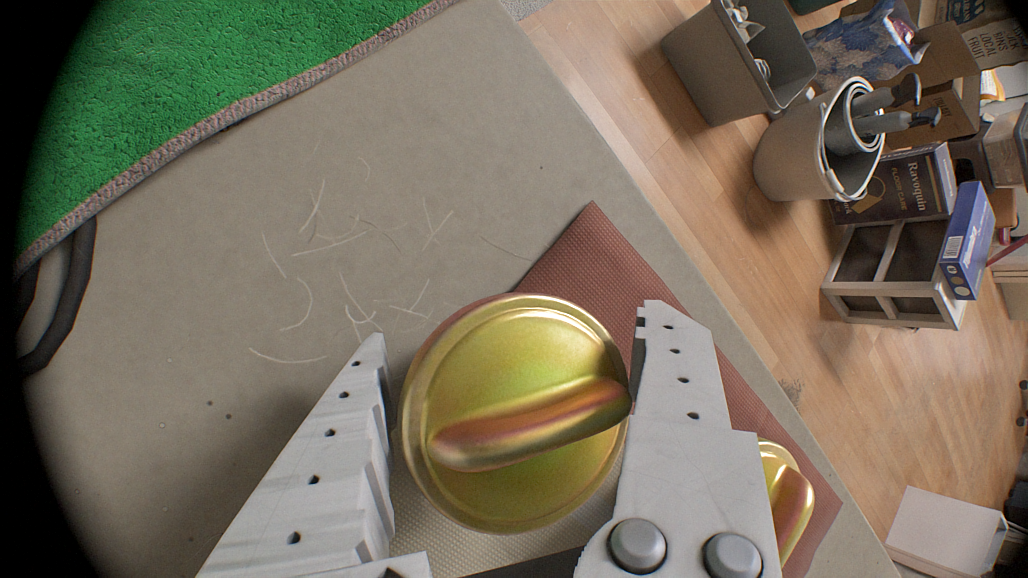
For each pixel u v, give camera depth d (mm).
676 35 1259
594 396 93
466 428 85
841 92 1359
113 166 89
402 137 125
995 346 2563
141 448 97
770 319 1542
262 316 110
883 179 1479
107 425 94
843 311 1692
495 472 91
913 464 2055
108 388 94
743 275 1482
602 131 1240
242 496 107
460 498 90
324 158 116
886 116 1323
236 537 56
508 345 94
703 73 1281
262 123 109
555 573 52
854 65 1512
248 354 108
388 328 123
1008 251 1268
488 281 136
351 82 118
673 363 91
